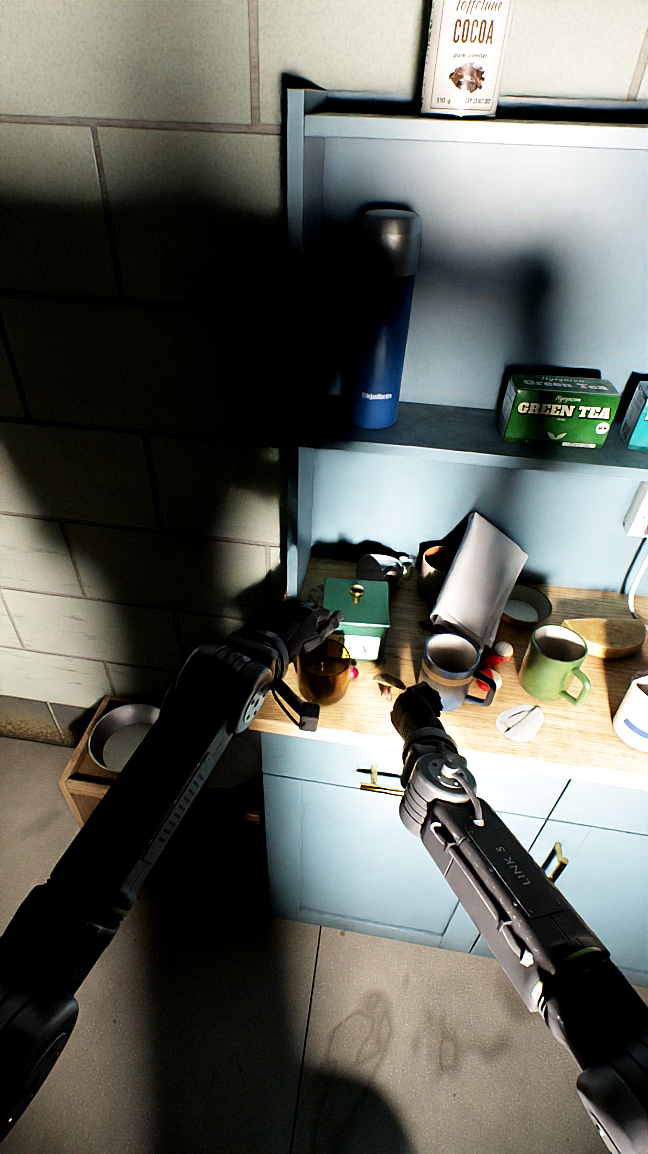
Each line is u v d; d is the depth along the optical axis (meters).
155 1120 1.173
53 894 0.418
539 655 0.853
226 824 1.653
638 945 1.196
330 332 0.881
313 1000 1.337
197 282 0.879
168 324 0.927
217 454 1.065
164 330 0.934
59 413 1.063
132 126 0.769
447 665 0.911
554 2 0.635
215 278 0.871
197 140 0.765
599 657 0.973
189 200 0.811
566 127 0.569
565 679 0.860
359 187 0.758
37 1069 0.361
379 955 1.412
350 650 0.928
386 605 0.922
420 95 0.691
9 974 0.380
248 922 1.459
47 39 0.723
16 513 1.239
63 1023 0.373
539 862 1.030
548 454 0.803
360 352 0.785
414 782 0.591
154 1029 1.287
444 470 0.998
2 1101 0.331
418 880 1.167
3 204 0.852
